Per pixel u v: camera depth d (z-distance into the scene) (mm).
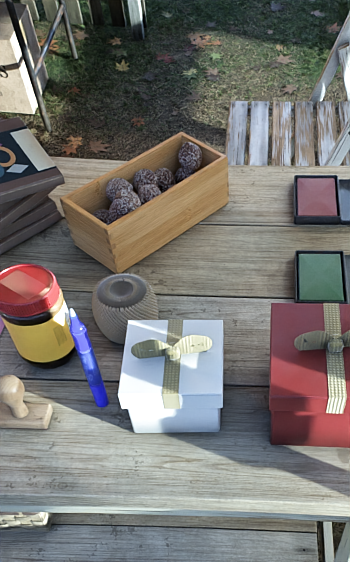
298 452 668
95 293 734
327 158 1480
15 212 850
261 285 842
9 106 2574
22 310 656
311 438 658
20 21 2483
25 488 642
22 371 744
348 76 1716
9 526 1188
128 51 2925
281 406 603
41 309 663
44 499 645
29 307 654
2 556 1183
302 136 1651
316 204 932
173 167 956
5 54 2422
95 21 3021
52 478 649
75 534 1207
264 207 953
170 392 617
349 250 887
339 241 900
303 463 659
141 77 2781
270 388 595
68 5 2982
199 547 1187
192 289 838
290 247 893
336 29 3044
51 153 2413
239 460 661
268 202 960
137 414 653
